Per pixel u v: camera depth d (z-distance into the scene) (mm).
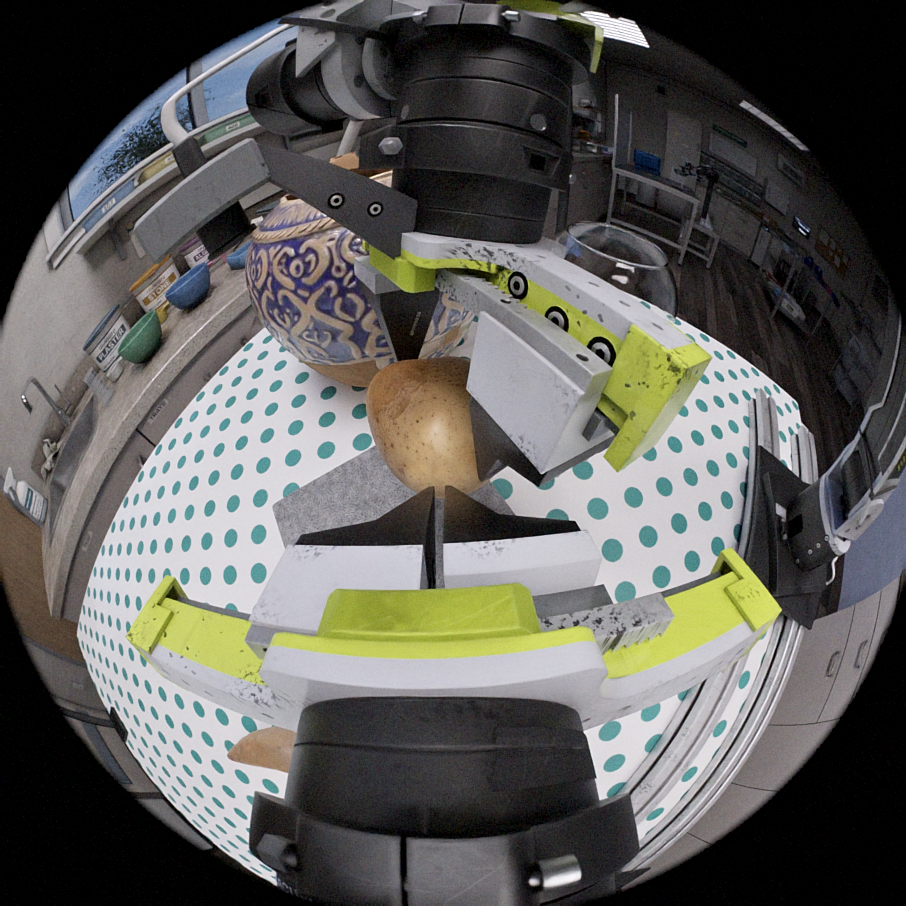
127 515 328
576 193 1673
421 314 168
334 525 306
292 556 73
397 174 72
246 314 522
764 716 105
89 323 404
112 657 191
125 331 448
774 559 186
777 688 119
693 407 349
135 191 225
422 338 181
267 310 238
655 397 55
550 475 89
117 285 449
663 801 105
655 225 2807
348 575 68
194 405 428
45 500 261
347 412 381
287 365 440
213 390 439
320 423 376
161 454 383
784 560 177
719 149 1547
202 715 187
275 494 332
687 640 50
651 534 277
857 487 84
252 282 226
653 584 252
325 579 66
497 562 70
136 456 407
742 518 266
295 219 188
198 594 270
